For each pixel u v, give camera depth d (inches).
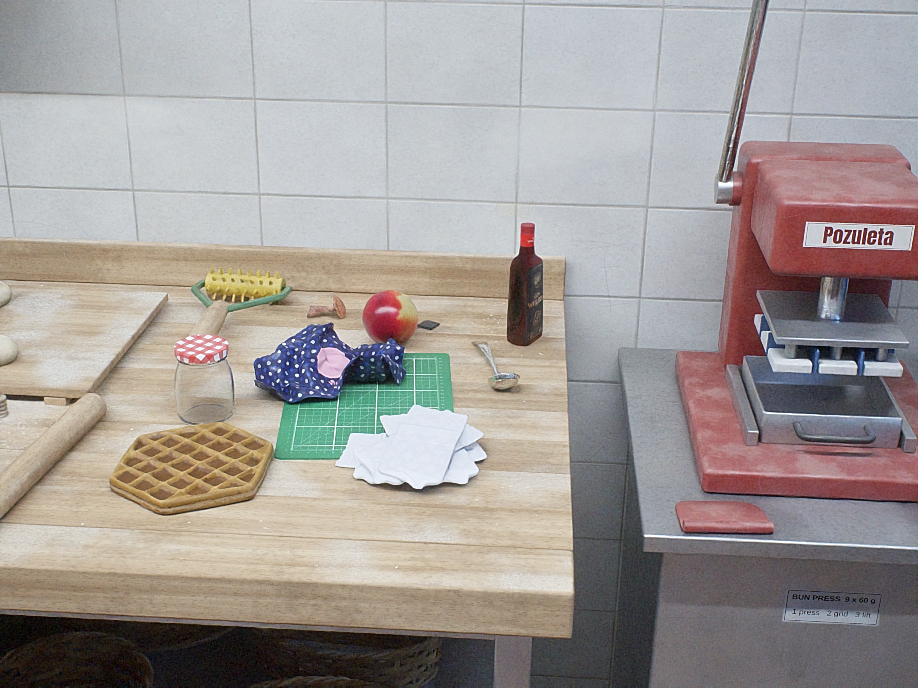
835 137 73.43
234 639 71.14
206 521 54.33
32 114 76.06
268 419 63.00
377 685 63.12
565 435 61.88
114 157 76.83
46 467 57.03
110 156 76.82
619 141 74.37
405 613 50.89
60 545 52.50
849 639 63.20
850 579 61.75
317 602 50.95
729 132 65.47
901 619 62.51
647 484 63.47
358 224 77.57
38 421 62.48
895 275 61.03
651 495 62.50
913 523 60.45
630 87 73.02
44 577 51.34
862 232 60.19
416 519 54.70
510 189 76.01
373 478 56.70
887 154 67.00
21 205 78.52
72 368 65.71
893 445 64.23
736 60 71.99
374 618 51.09
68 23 73.65
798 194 60.30
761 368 70.46
